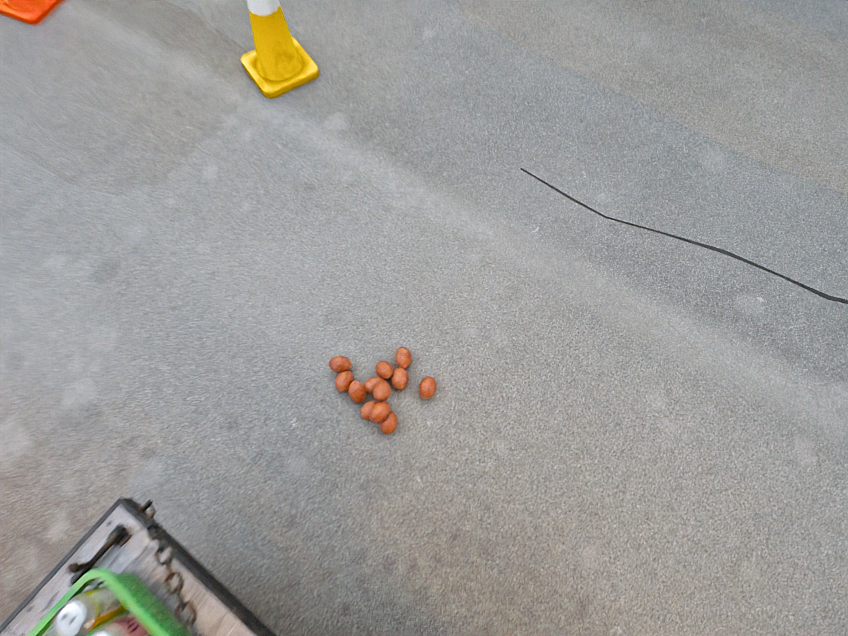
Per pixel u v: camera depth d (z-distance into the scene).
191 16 1.607
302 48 1.513
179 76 1.509
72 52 1.557
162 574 0.668
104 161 1.394
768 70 1.470
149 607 0.619
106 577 0.595
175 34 1.578
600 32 1.543
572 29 1.550
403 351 1.105
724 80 1.459
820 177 1.325
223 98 1.472
